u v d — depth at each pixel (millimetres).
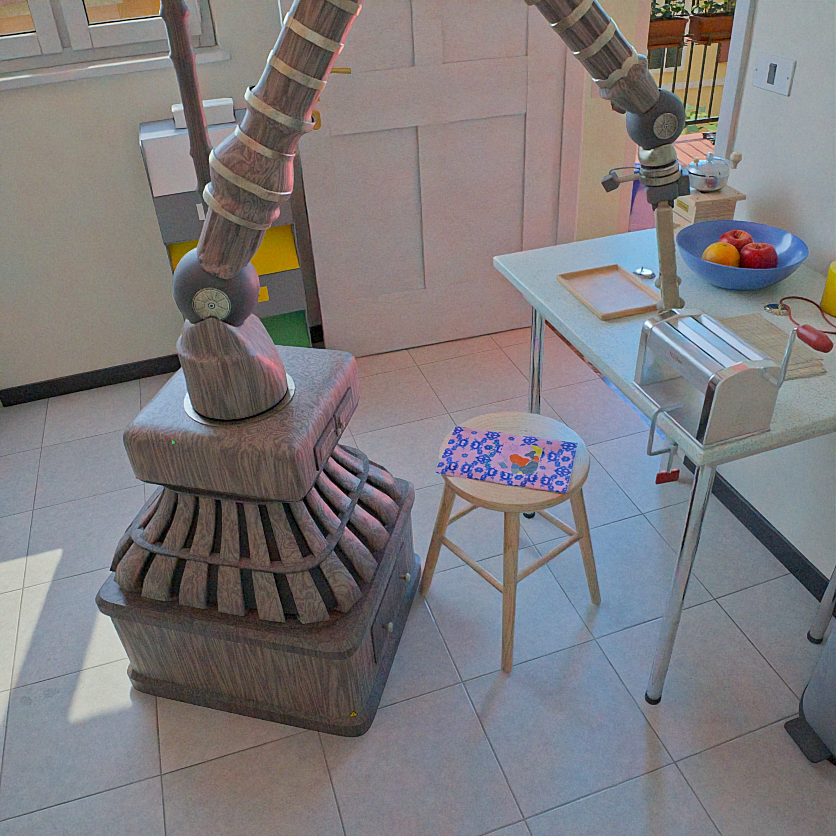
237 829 1411
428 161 2477
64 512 2191
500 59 2353
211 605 1472
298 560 1406
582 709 1588
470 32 2296
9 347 2577
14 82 2130
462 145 2491
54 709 1644
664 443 2119
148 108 2313
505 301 2858
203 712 1626
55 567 2008
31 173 2304
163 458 1368
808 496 1759
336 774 1496
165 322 2713
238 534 1417
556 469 1540
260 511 1417
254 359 1305
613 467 2238
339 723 1541
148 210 2481
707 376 1052
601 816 1398
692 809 1397
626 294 1500
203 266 1220
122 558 1497
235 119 2243
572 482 1506
